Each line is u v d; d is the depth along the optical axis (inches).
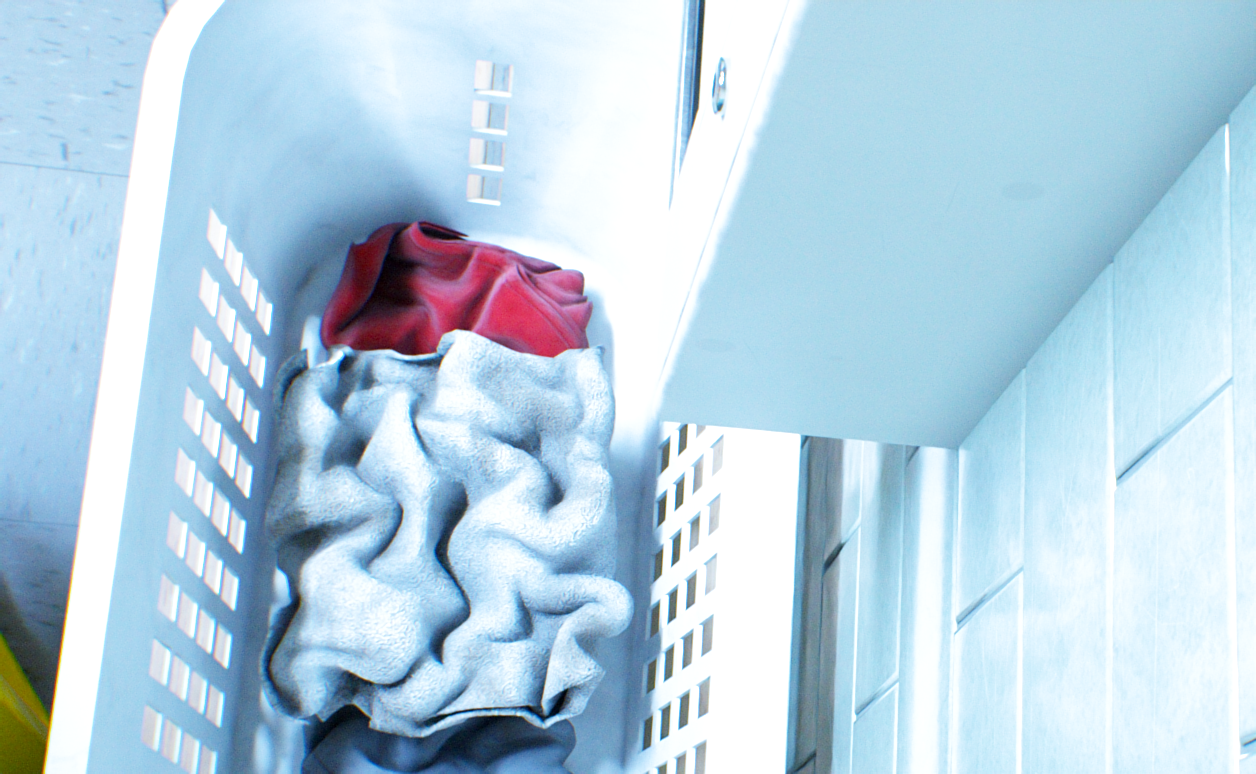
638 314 53.85
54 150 70.17
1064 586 27.94
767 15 23.59
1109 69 22.36
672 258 32.76
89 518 39.80
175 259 42.55
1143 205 25.57
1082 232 26.38
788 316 29.38
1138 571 24.96
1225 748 21.69
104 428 40.32
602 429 48.66
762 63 23.64
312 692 45.69
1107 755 25.51
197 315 44.31
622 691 51.24
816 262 27.54
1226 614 22.01
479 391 47.66
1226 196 23.25
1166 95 22.88
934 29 21.66
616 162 50.47
